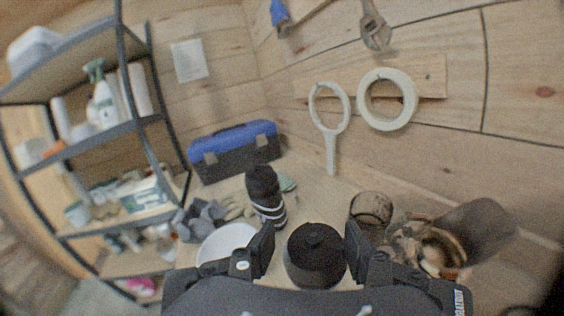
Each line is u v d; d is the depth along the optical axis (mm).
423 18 121
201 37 694
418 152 197
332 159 380
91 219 331
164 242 515
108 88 323
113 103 340
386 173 279
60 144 238
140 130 367
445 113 138
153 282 540
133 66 477
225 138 545
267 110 924
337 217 281
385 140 268
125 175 563
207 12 674
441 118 146
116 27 286
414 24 138
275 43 574
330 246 98
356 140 352
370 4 155
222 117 821
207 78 752
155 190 445
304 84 462
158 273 420
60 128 272
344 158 398
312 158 562
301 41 424
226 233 269
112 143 567
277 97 738
